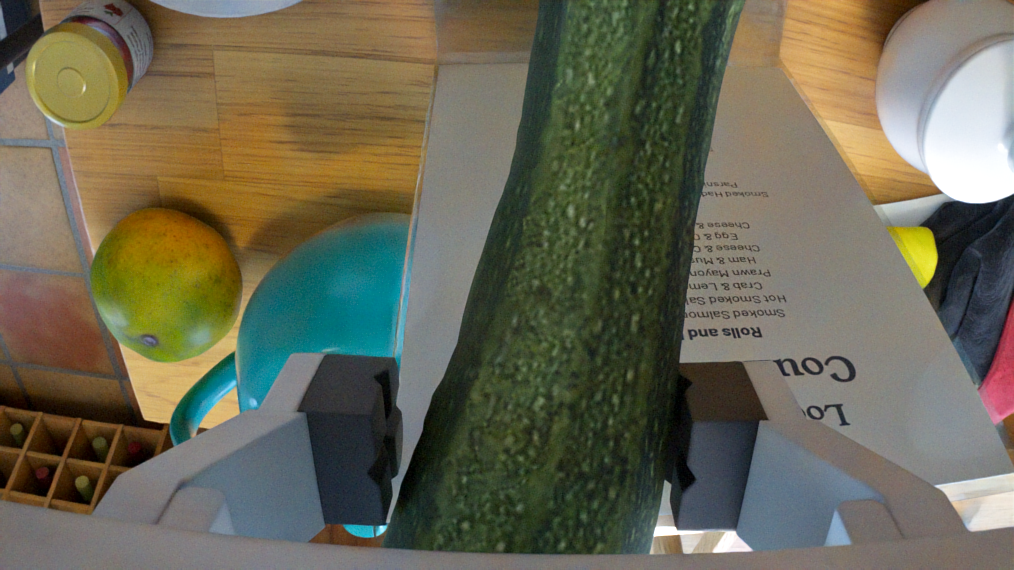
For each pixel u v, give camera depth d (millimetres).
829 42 313
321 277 298
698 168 93
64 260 1309
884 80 287
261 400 296
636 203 88
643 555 56
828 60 319
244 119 330
